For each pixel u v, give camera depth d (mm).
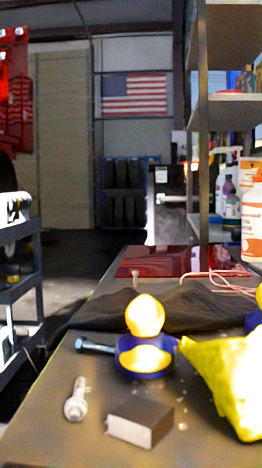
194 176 2671
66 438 317
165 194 2699
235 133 3382
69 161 9341
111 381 418
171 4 8129
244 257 1018
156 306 432
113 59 9094
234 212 1527
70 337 542
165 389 399
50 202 9494
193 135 5141
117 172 8598
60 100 9154
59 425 336
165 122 9093
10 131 5123
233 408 310
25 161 9413
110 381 418
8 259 5084
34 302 3713
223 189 1634
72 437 319
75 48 9123
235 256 1097
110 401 377
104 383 414
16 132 5339
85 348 485
